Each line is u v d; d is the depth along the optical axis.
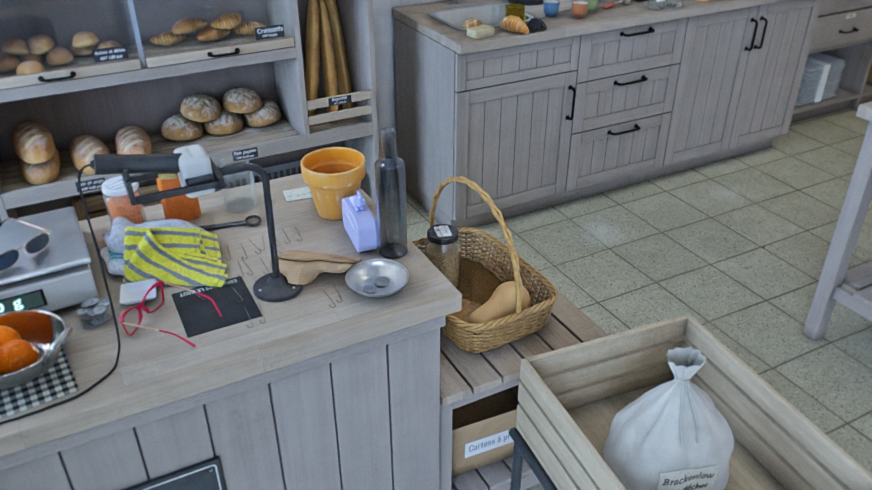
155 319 1.390
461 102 3.056
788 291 3.051
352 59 3.205
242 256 1.574
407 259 1.563
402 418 1.631
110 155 1.204
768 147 4.248
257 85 3.231
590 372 1.586
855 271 2.707
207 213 1.731
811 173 3.966
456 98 3.038
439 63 3.092
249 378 1.361
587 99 3.371
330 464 1.593
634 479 1.344
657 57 3.443
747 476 1.466
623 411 1.399
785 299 3.004
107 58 2.581
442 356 1.790
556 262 3.238
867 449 2.330
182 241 1.532
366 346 1.458
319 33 3.174
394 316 1.402
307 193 1.811
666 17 3.316
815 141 4.317
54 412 1.185
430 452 1.729
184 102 3.019
